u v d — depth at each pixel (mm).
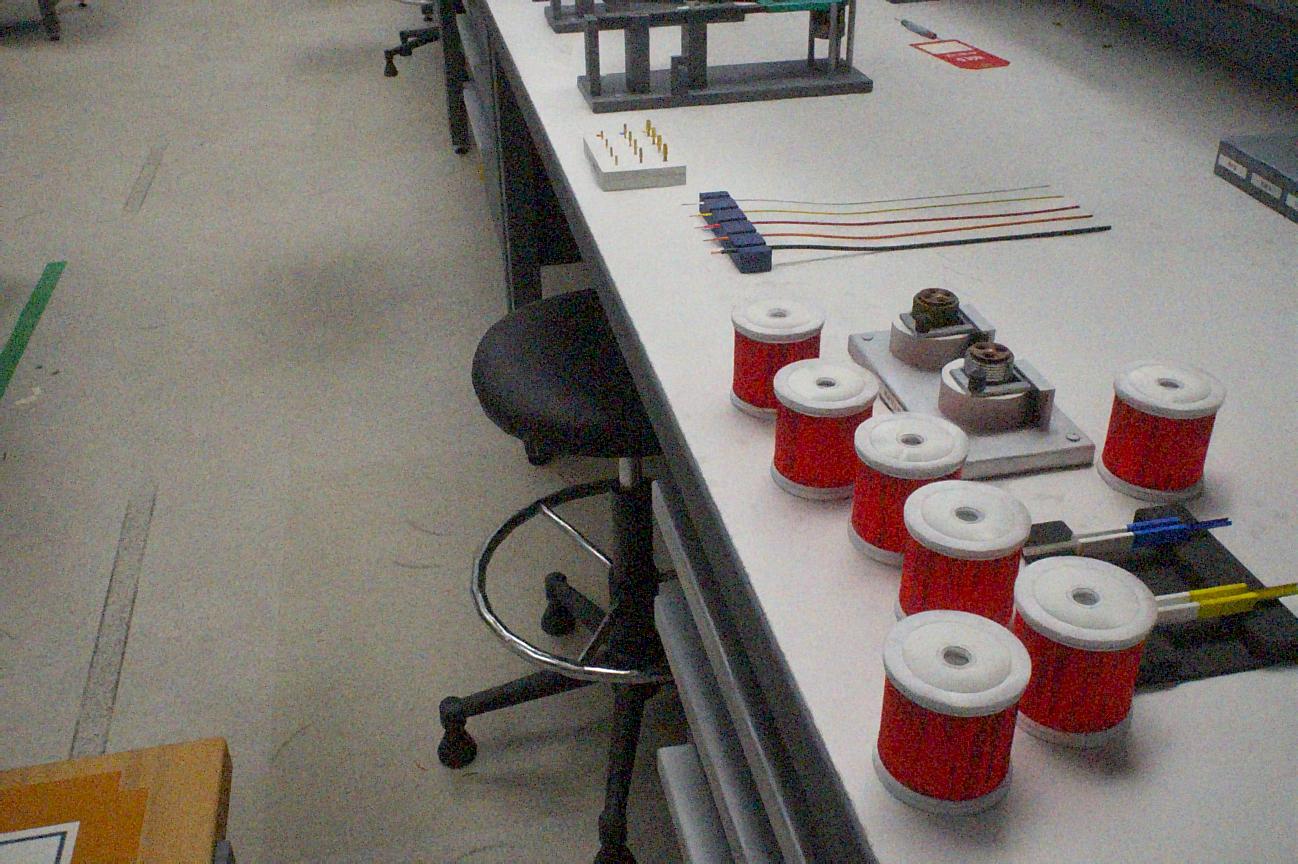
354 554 2098
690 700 782
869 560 573
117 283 3076
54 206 3546
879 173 1020
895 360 715
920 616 457
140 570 2068
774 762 605
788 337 656
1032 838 434
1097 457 645
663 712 1763
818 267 859
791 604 546
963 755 430
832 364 626
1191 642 516
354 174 3739
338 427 2459
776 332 657
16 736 1744
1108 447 621
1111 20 1459
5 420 2504
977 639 445
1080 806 446
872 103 1189
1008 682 426
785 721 517
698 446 660
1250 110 1151
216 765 470
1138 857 427
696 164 1046
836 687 501
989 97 1199
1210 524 563
